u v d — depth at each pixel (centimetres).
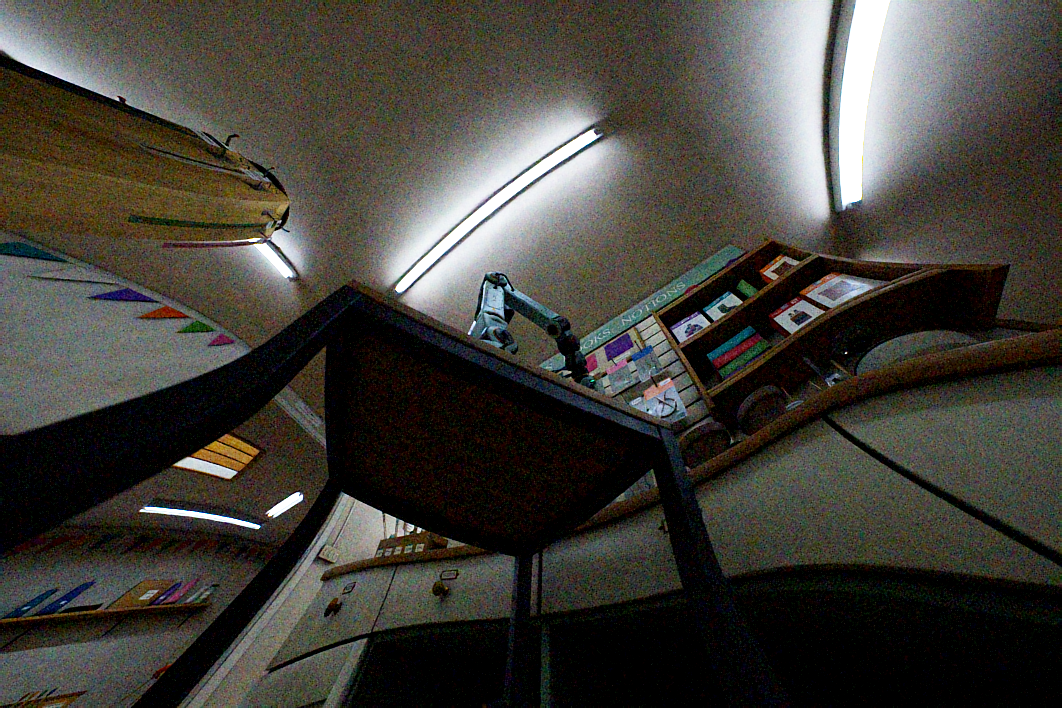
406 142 140.3
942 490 26.2
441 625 49.0
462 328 198.5
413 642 54.7
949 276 56.7
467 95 127.7
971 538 24.2
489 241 170.7
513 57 117.7
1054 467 25.3
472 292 186.2
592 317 191.5
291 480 367.0
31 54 133.4
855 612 27.8
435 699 60.2
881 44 115.5
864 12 108.6
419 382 29.9
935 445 28.0
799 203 144.4
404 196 157.0
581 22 110.3
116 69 131.4
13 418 143.6
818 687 41.8
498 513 41.7
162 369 172.5
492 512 41.6
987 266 53.8
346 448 36.8
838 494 28.5
